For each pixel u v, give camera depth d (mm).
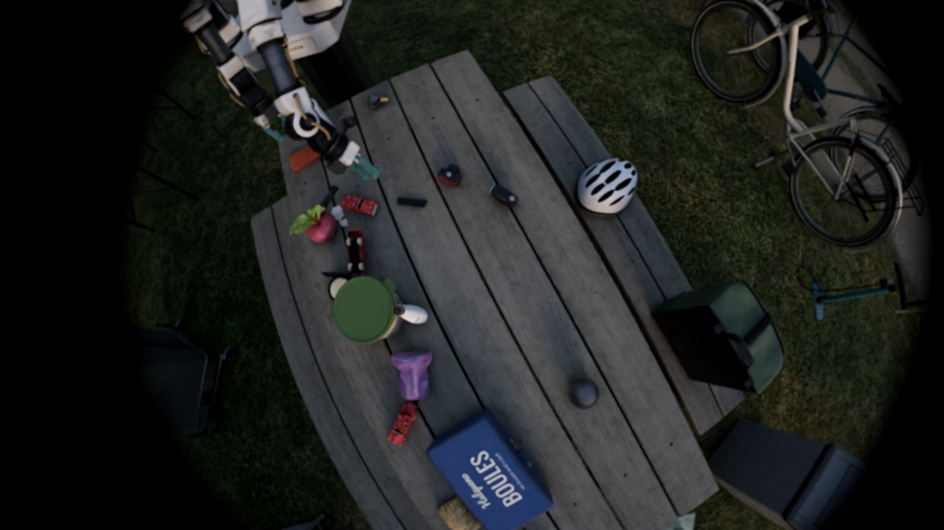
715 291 760
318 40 673
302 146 849
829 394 1429
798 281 1595
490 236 806
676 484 665
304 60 954
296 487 1184
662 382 735
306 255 768
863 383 1429
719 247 1626
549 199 839
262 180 1580
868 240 1245
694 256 1596
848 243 1385
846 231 1718
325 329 1003
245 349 1342
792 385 1437
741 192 1712
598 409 713
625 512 644
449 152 859
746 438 1221
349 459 894
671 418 712
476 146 885
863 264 1660
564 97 1285
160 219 1485
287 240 1073
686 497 655
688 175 1726
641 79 1890
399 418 657
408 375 647
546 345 747
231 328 1367
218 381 1281
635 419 710
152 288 1358
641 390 728
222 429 1216
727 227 1659
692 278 1573
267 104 642
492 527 549
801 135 1440
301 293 1028
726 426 1379
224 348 1324
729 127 1844
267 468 1194
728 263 1606
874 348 1514
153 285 1367
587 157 1215
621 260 1120
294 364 962
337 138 576
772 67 1392
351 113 883
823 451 799
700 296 814
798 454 896
